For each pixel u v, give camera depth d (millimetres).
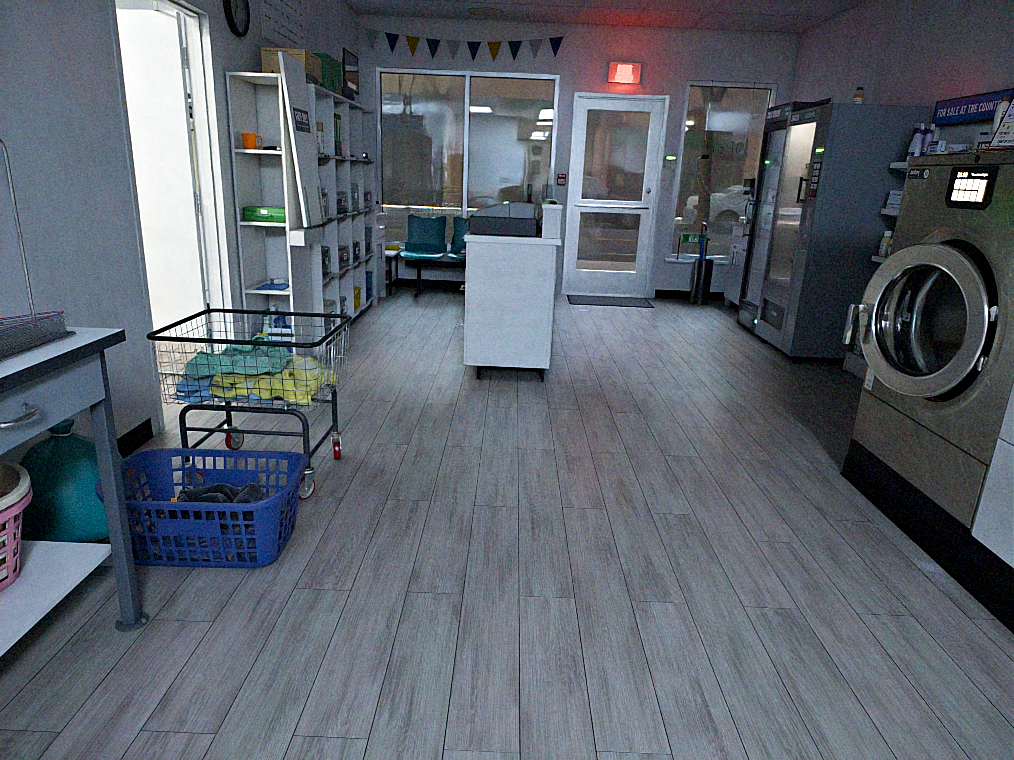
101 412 1755
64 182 2567
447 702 1720
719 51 7002
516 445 3372
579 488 2935
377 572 2261
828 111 4618
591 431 3601
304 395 2674
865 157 4656
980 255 2364
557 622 2047
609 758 1575
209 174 3894
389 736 1610
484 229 4169
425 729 1634
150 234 3973
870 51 5538
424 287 7781
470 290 4228
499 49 7031
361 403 3879
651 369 4830
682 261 7550
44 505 2202
